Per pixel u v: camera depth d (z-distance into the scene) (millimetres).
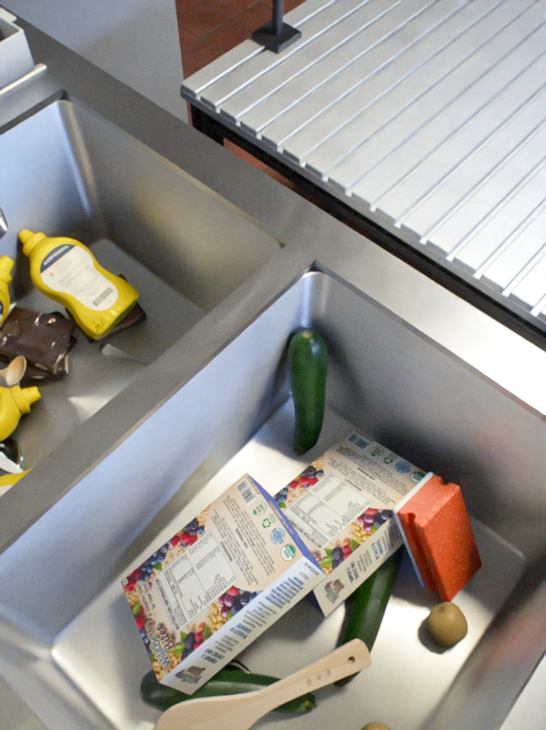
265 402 897
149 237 1004
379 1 1153
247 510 751
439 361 707
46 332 971
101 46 1531
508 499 795
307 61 1066
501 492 796
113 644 798
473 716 602
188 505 886
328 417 955
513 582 841
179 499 858
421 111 1009
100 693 771
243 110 1005
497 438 728
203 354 675
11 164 891
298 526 791
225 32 2438
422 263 933
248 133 999
